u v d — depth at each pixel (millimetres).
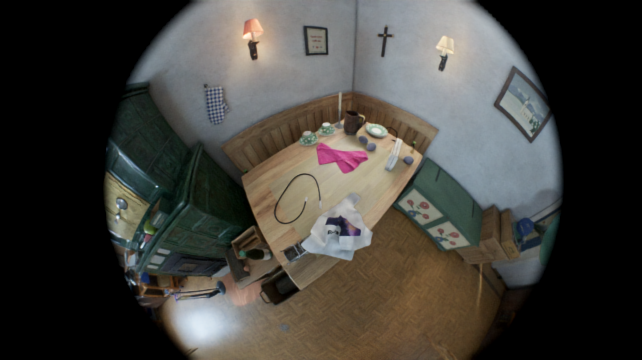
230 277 773
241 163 935
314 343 445
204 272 474
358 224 483
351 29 596
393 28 414
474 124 486
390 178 645
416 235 1092
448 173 956
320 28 483
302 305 721
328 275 921
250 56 417
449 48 223
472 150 608
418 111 889
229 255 549
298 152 778
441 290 639
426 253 950
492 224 440
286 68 671
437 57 391
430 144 991
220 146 714
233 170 950
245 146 864
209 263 494
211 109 460
